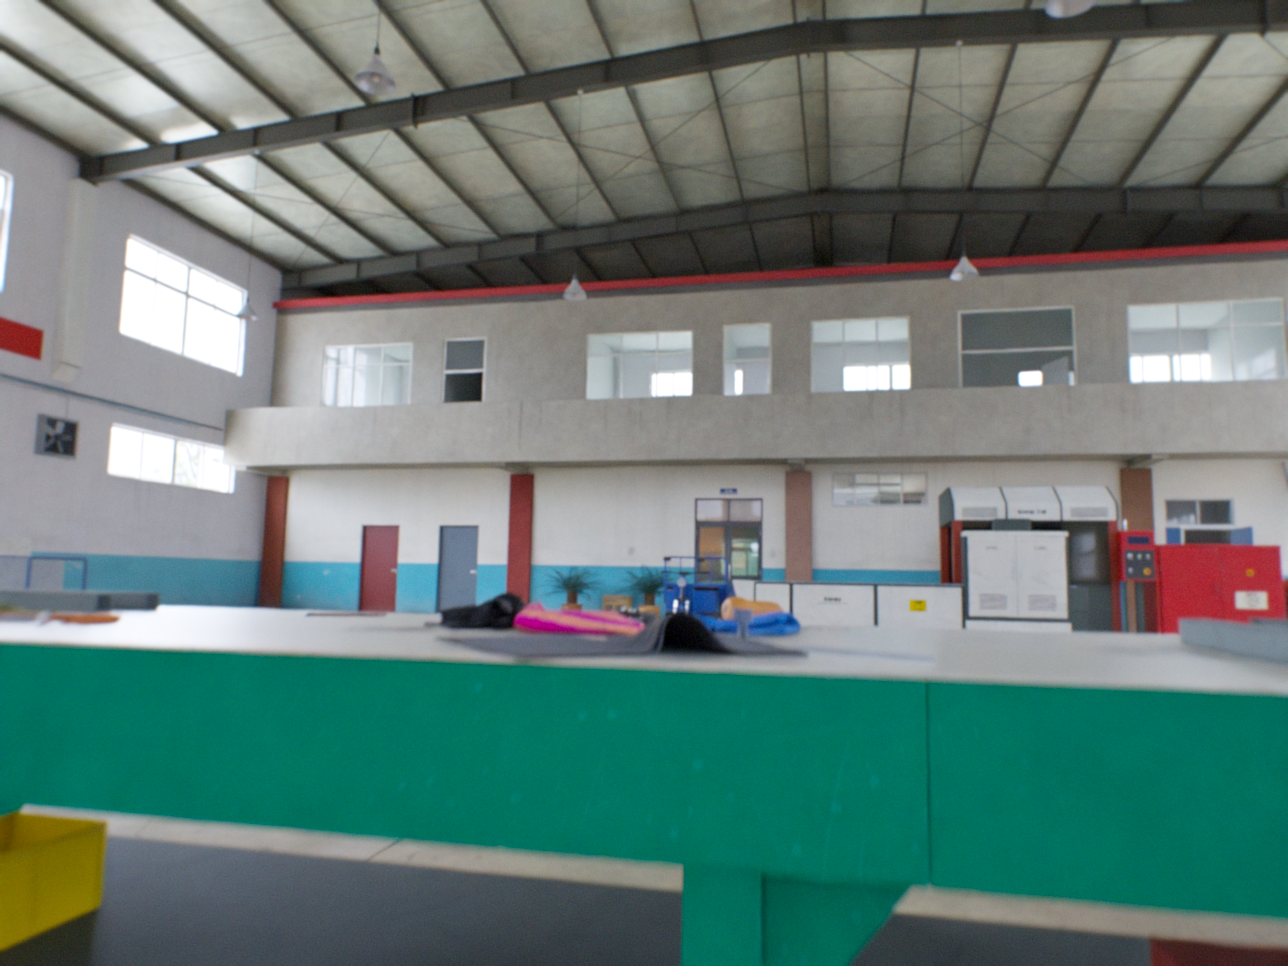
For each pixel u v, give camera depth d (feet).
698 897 2.856
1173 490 55.139
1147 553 36.140
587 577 62.908
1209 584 35.545
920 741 2.709
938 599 37.747
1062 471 56.700
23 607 5.839
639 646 3.293
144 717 3.324
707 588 44.536
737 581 39.733
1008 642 4.361
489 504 65.206
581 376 64.746
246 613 6.030
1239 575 35.350
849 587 38.621
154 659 3.343
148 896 5.304
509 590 63.751
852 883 2.868
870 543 58.841
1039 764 2.628
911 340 59.759
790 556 59.587
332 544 67.699
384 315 68.963
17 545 28.154
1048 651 3.790
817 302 61.485
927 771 2.700
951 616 37.553
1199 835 2.515
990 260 58.692
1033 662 3.216
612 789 2.902
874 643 4.105
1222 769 2.521
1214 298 55.871
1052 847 2.595
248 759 3.208
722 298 63.041
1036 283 58.377
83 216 52.145
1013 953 4.704
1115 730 2.593
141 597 6.131
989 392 53.408
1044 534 37.044
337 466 66.329
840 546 59.251
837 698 2.777
